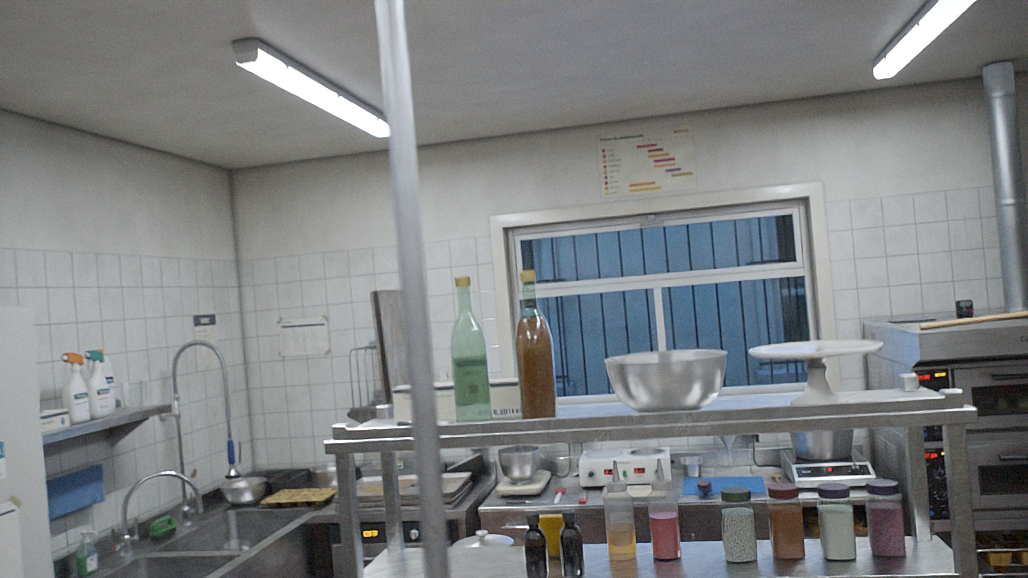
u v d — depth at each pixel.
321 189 4.517
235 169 4.621
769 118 4.041
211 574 3.010
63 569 3.105
